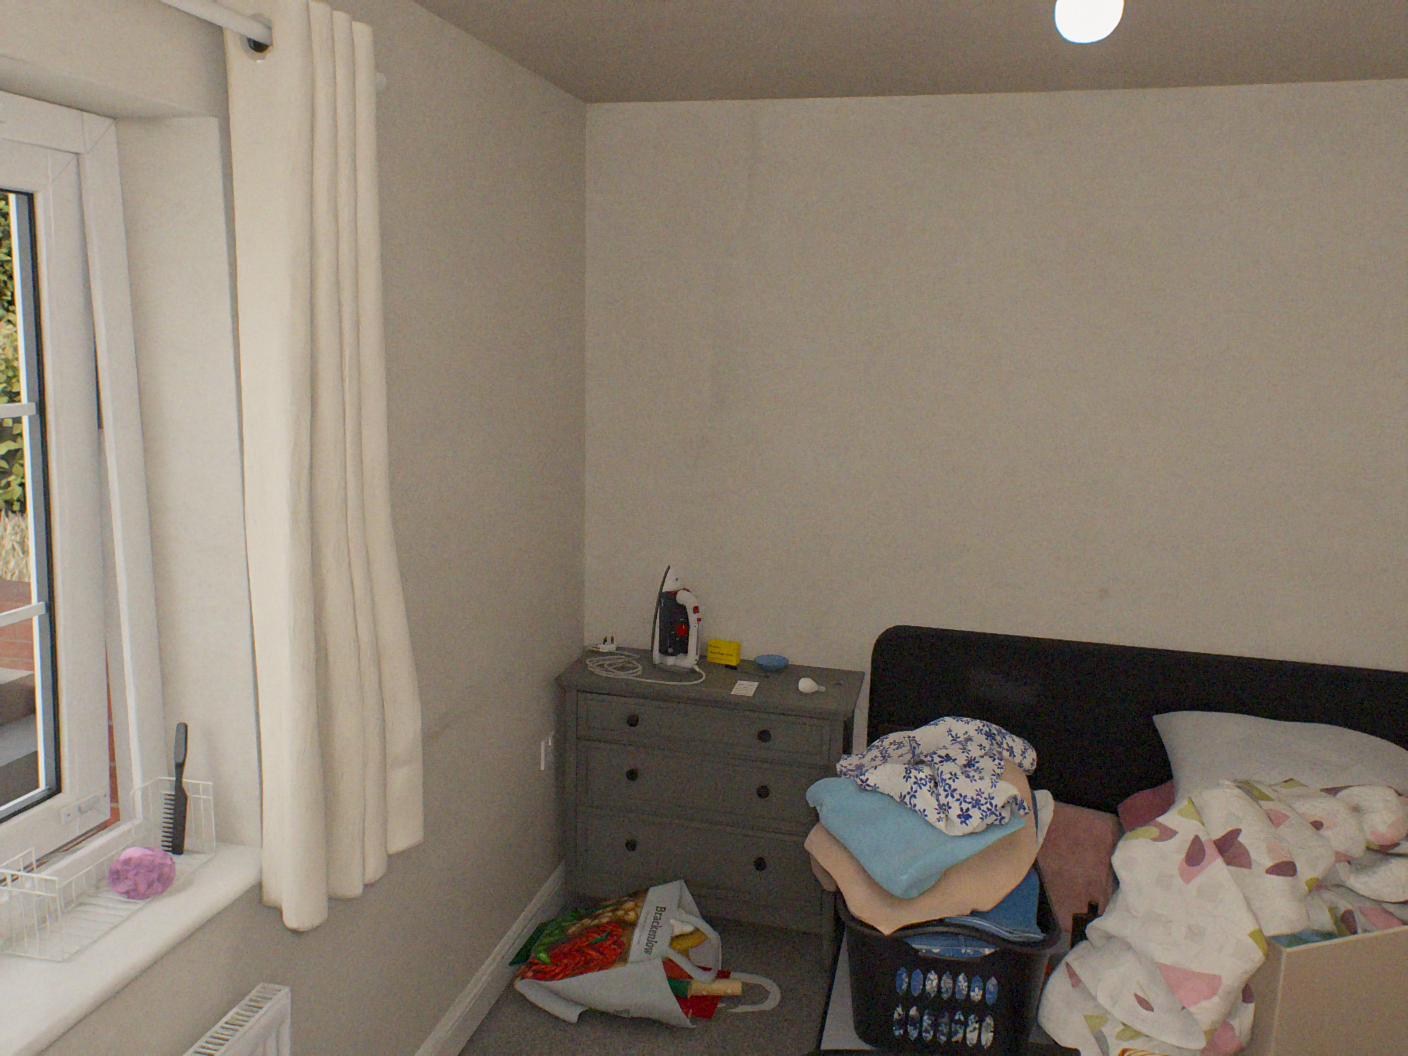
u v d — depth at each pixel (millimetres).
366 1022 2140
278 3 1452
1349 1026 1844
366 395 1716
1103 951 1869
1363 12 1979
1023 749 2131
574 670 2969
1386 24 2054
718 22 2113
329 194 1553
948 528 2914
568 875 3030
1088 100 2642
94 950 1484
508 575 2651
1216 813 1926
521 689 2786
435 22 2124
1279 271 2610
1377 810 1971
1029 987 1815
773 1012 2718
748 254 2908
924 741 2039
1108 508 2804
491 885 2690
